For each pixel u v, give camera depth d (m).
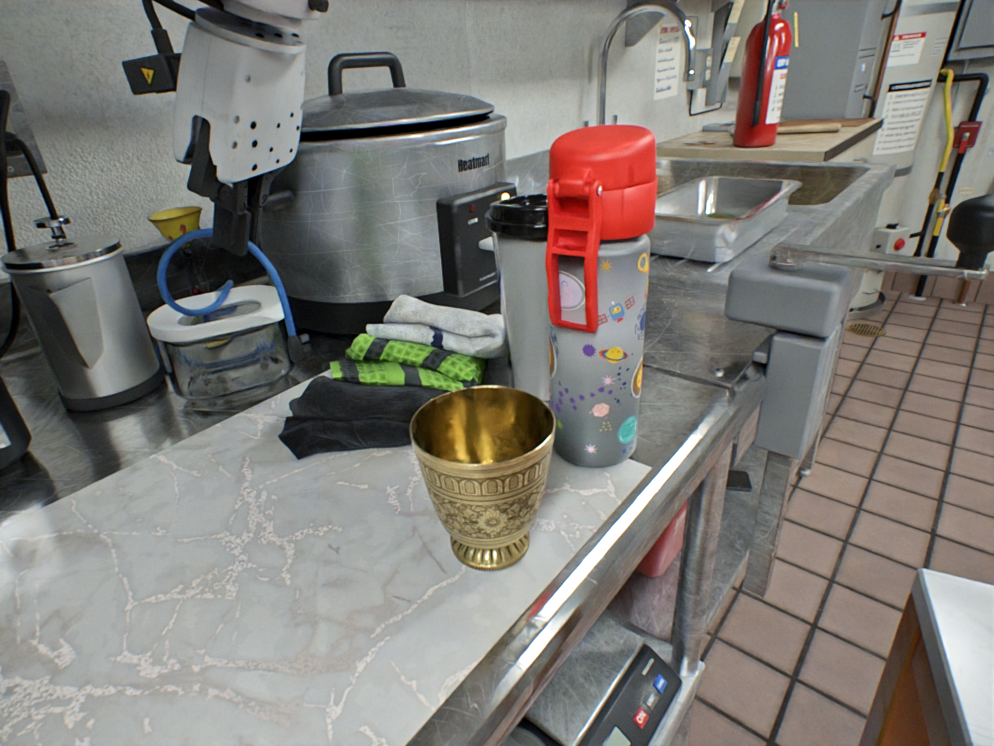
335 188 0.585
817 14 2.054
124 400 0.571
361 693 0.284
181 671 0.302
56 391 0.611
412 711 0.274
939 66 2.362
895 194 2.526
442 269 0.640
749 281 0.537
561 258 0.369
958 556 1.455
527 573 0.344
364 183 0.582
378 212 0.595
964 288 2.758
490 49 1.201
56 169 0.698
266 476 0.448
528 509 0.325
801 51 2.120
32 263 0.500
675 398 0.511
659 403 0.506
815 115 2.162
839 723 1.119
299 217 0.611
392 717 0.272
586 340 0.381
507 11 1.212
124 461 0.484
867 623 1.304
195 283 0.668
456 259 0.621
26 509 0.436
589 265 0.342
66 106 0.691
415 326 0.521
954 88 2.586
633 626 1.008
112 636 0.325
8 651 0.323
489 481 0.300
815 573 1.435
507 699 0.290
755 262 0.558
